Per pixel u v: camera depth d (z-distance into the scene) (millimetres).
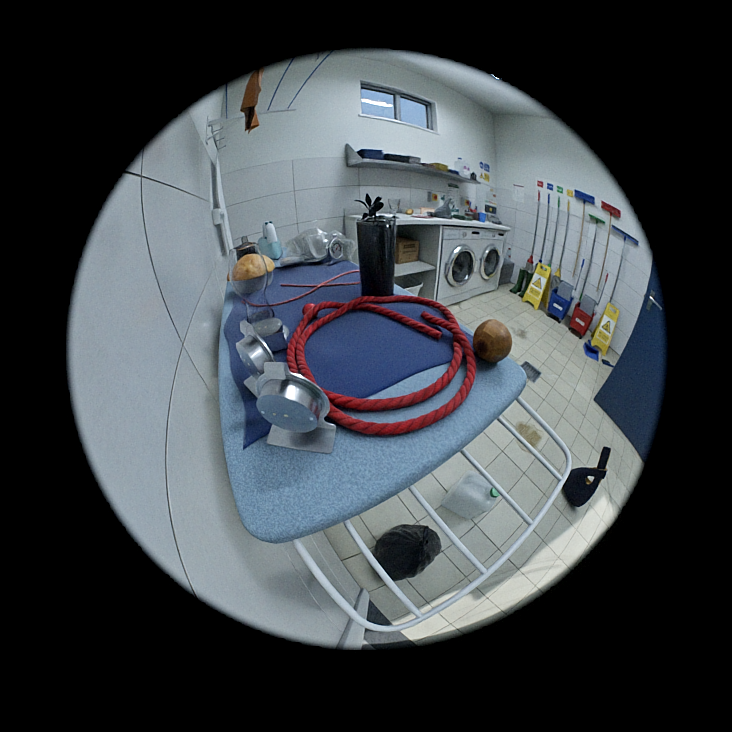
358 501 149
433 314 362
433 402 225
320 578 101
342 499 149
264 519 128
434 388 227
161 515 75
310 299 423
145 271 167
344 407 225
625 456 570
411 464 173
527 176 1769
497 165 2069
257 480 157
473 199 2309
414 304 389
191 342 322
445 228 1651
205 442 242
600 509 419
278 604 106
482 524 679
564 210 1563
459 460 977
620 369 793
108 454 51
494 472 886
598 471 466
